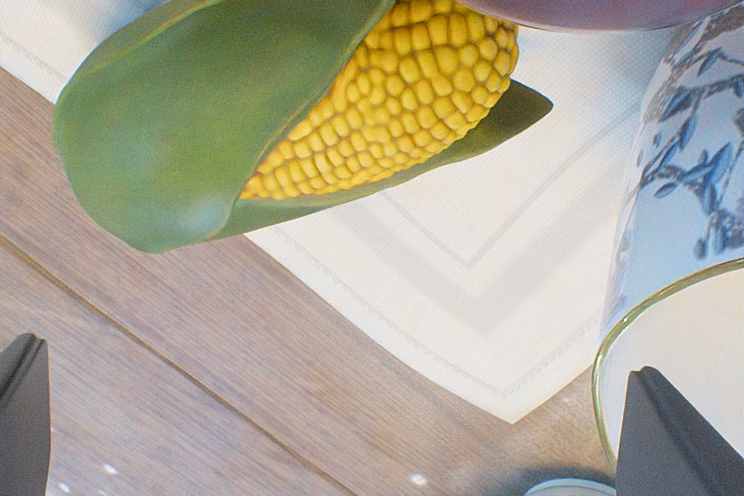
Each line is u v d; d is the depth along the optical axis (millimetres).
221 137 265
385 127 256
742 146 204
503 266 354
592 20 182
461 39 247
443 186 338
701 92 223
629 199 230
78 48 342
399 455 446
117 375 467
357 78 251
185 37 274
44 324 456
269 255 385
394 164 266
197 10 273
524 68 300
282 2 263
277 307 403
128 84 280
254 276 395
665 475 98
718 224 196
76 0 329
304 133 258
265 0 267
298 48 253
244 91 260
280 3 263
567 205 329
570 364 376
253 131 261
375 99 251
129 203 288
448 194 340
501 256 352
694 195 206
